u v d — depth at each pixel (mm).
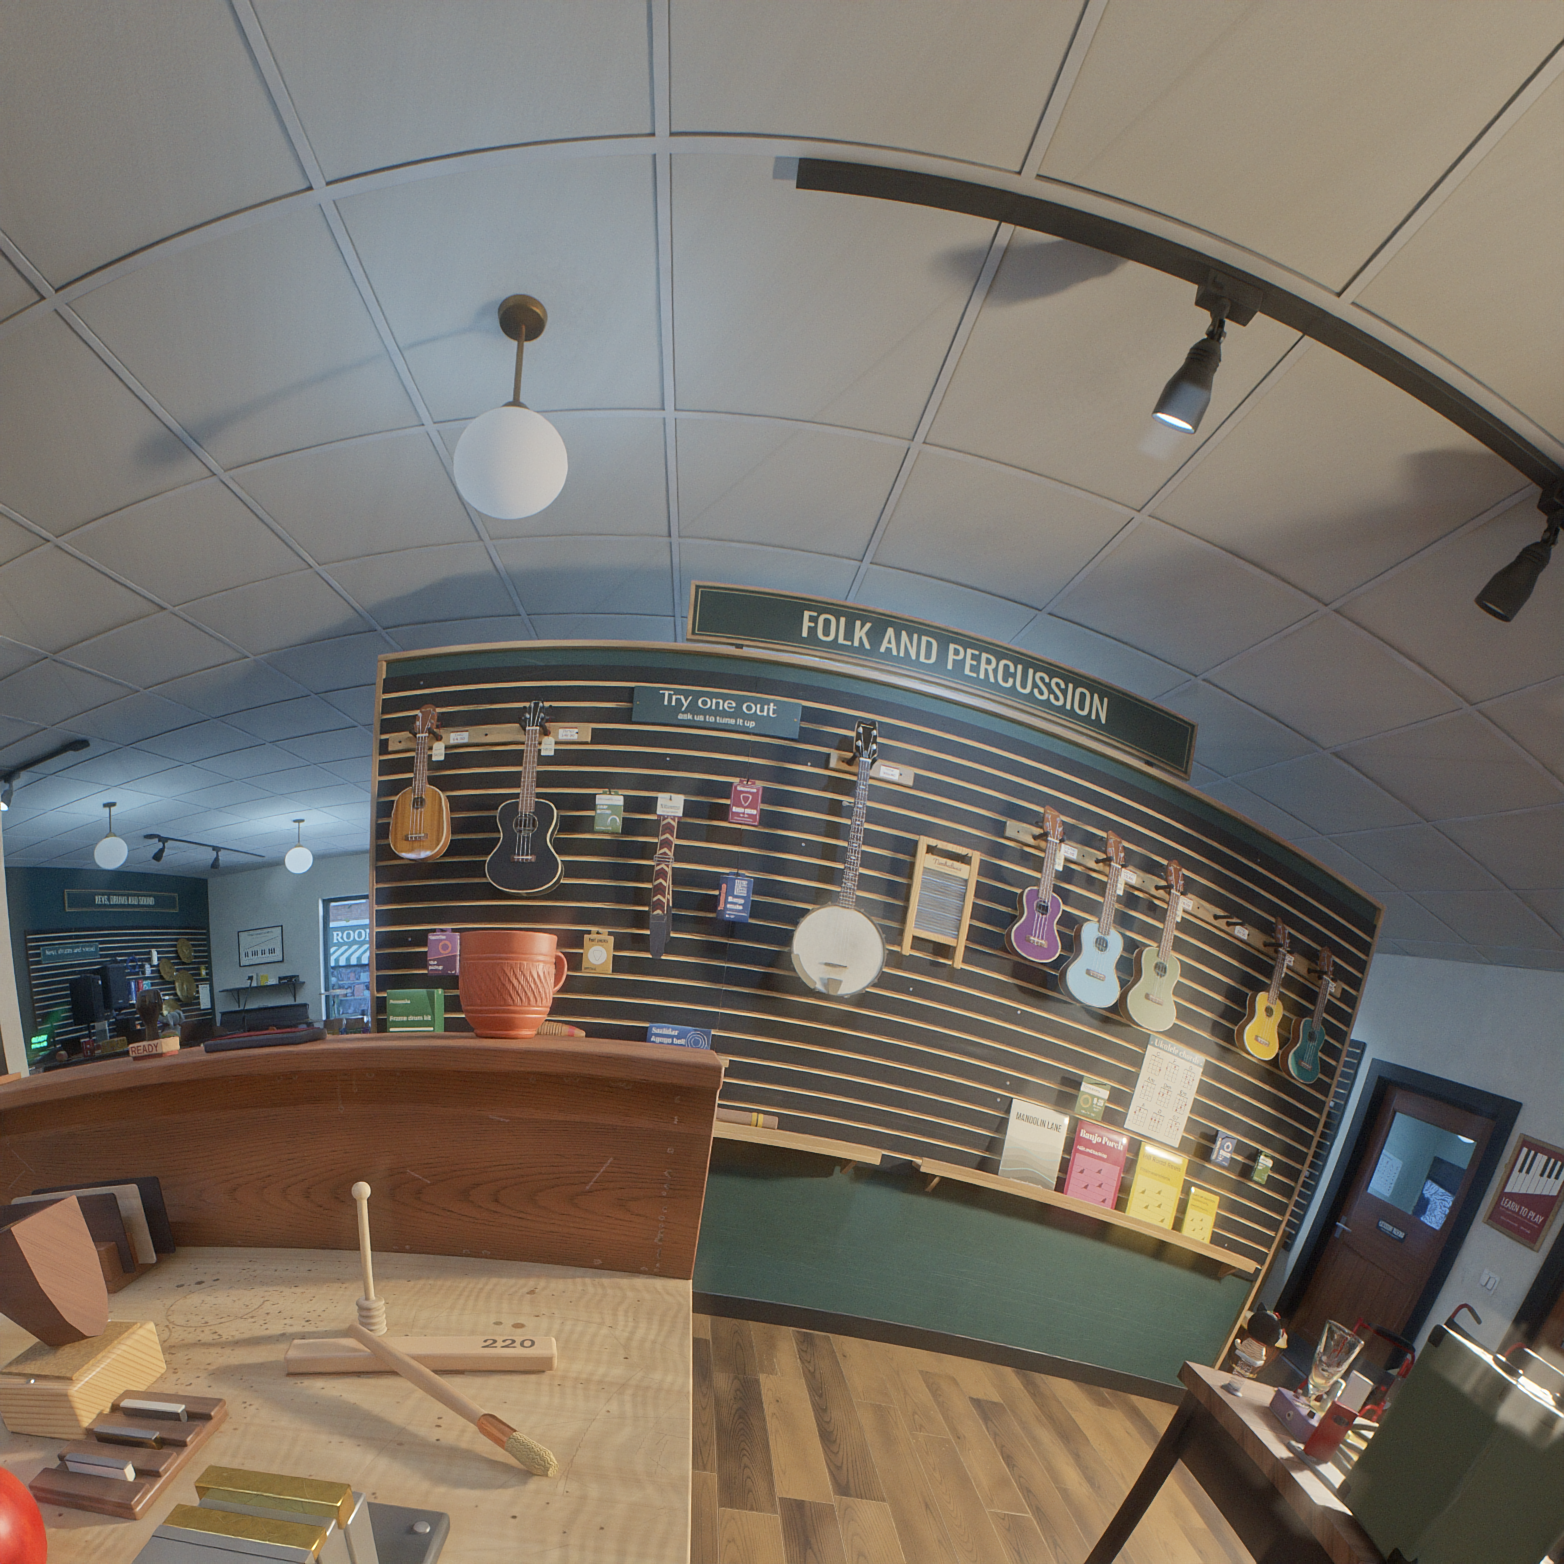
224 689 1730
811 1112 2073
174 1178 570
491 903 1750
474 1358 437
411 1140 537
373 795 1497
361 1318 467
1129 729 1016
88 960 4771
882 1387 2297
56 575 678
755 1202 2322
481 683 1243
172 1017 3430
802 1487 1822
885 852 1494
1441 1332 455
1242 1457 818
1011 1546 1694
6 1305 326
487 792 1505
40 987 4336
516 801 1452
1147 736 1010
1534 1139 1281
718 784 1427
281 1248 612
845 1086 1998
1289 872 1089
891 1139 2084
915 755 1254
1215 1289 2164
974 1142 2033
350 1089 511
